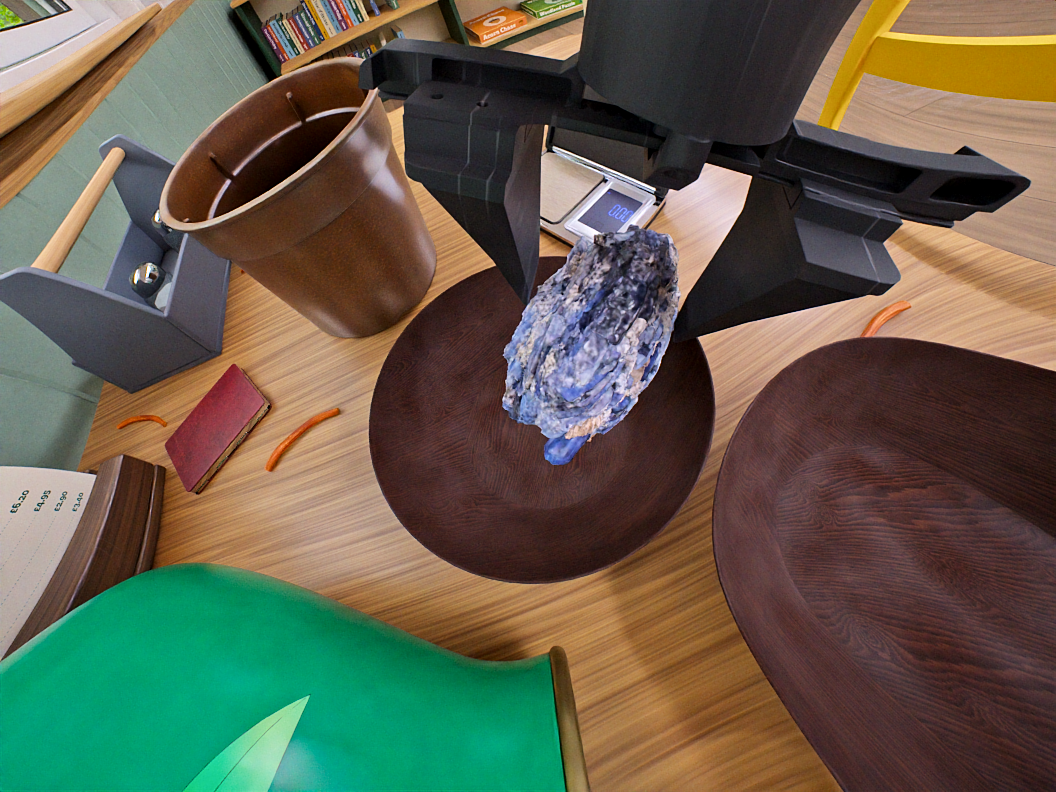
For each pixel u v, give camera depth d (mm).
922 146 1107
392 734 109
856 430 189
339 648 129
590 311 150
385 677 123
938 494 171
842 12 66
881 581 161
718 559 146
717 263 147
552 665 130
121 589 144
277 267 253
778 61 70
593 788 152
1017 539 162
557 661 131
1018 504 166
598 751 156
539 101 110
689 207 321
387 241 285
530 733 111
